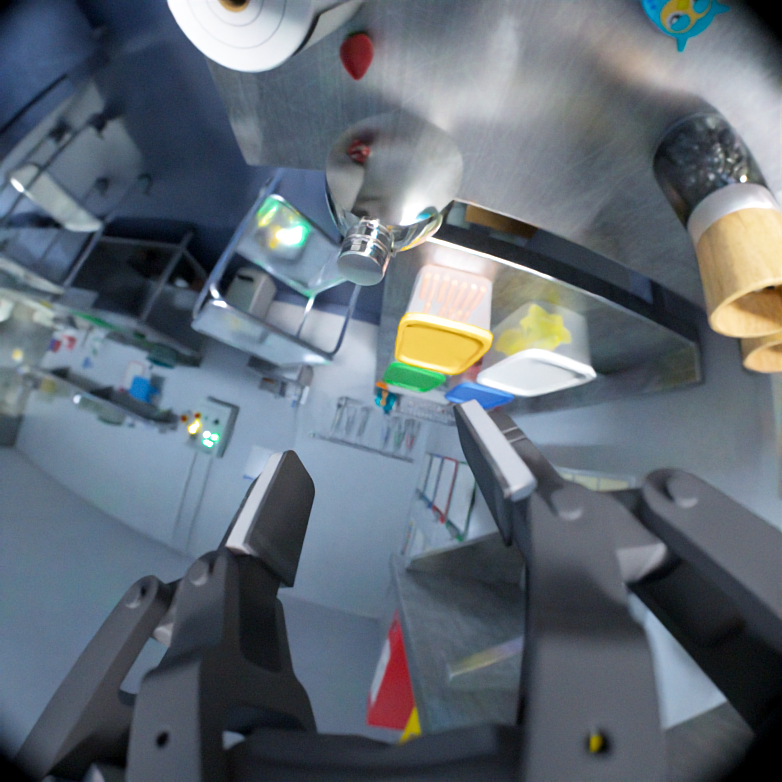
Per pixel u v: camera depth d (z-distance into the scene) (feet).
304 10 0.205
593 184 0.527
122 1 1.006
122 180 3.914
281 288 7.567
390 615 4.953
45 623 2.032
